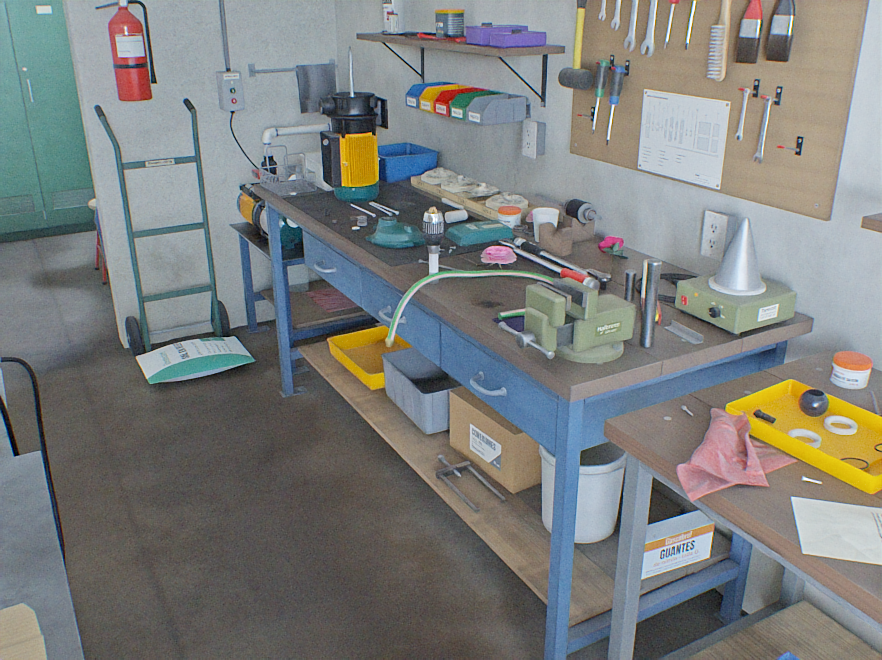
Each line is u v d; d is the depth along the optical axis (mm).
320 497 2826
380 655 2158
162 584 2421
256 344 4030
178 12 3598
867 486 1333
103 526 2683
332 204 2894
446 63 3123
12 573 1172
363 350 3416
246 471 2981
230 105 3766
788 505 1309
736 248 1832
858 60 1680
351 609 2319
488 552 2546
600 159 2427
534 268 2246
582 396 1614
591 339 1697
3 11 5159
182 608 2327
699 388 1896
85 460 3057
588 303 1646
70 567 2494
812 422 1548
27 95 5381
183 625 2265
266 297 4034
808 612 1984
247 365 3809
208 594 2380
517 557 2186
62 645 1043
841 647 1878
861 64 1682
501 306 1985
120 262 3839
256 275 4188
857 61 1679
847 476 1360
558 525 1786
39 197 5622
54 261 5273
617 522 2323
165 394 3546
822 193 1801
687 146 2118
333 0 3907
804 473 1394
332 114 2814
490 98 2742
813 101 1776
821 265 1859
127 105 3625
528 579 2105
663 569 2120
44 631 1066
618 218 2436
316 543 2594
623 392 1775
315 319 3746
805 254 1891
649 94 2200
